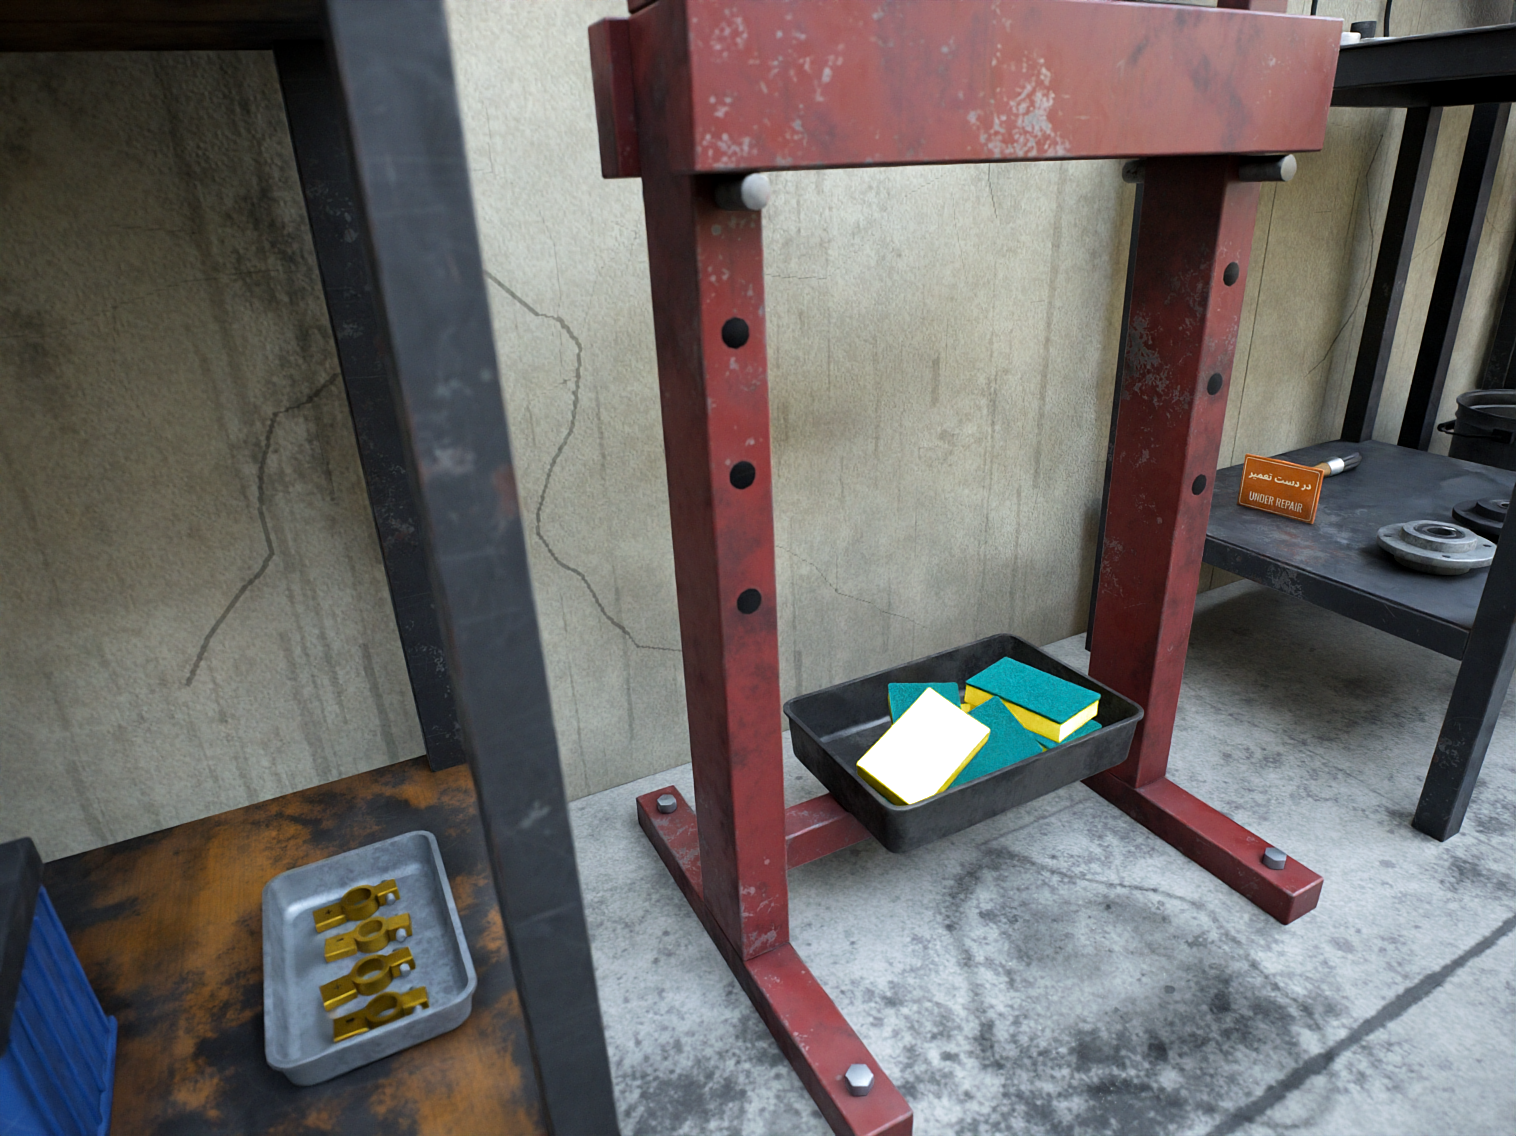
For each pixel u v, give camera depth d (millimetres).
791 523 1129
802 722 951
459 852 818
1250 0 719
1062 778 868
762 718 738
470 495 382
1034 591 1377
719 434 633
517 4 802
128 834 890
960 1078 754
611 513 1013
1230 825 967
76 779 851
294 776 948
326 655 921
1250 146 715
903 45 553
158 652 847
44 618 794
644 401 986
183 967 704
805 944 896
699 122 513
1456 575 1025
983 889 954
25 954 523
